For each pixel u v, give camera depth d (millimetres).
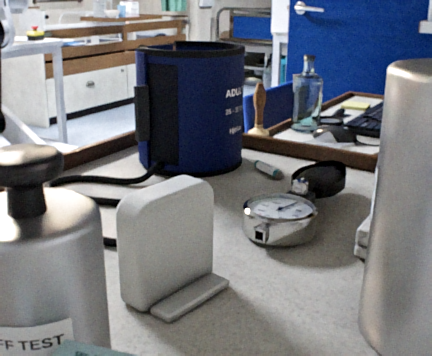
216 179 569
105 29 4640
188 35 5775
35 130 4230
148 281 326
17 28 4154
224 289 362
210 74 539
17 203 199
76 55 4412
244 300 349
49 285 190
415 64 273
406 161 257
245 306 342
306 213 432
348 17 2236
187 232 345
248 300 349
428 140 245
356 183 562
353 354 296
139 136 565
